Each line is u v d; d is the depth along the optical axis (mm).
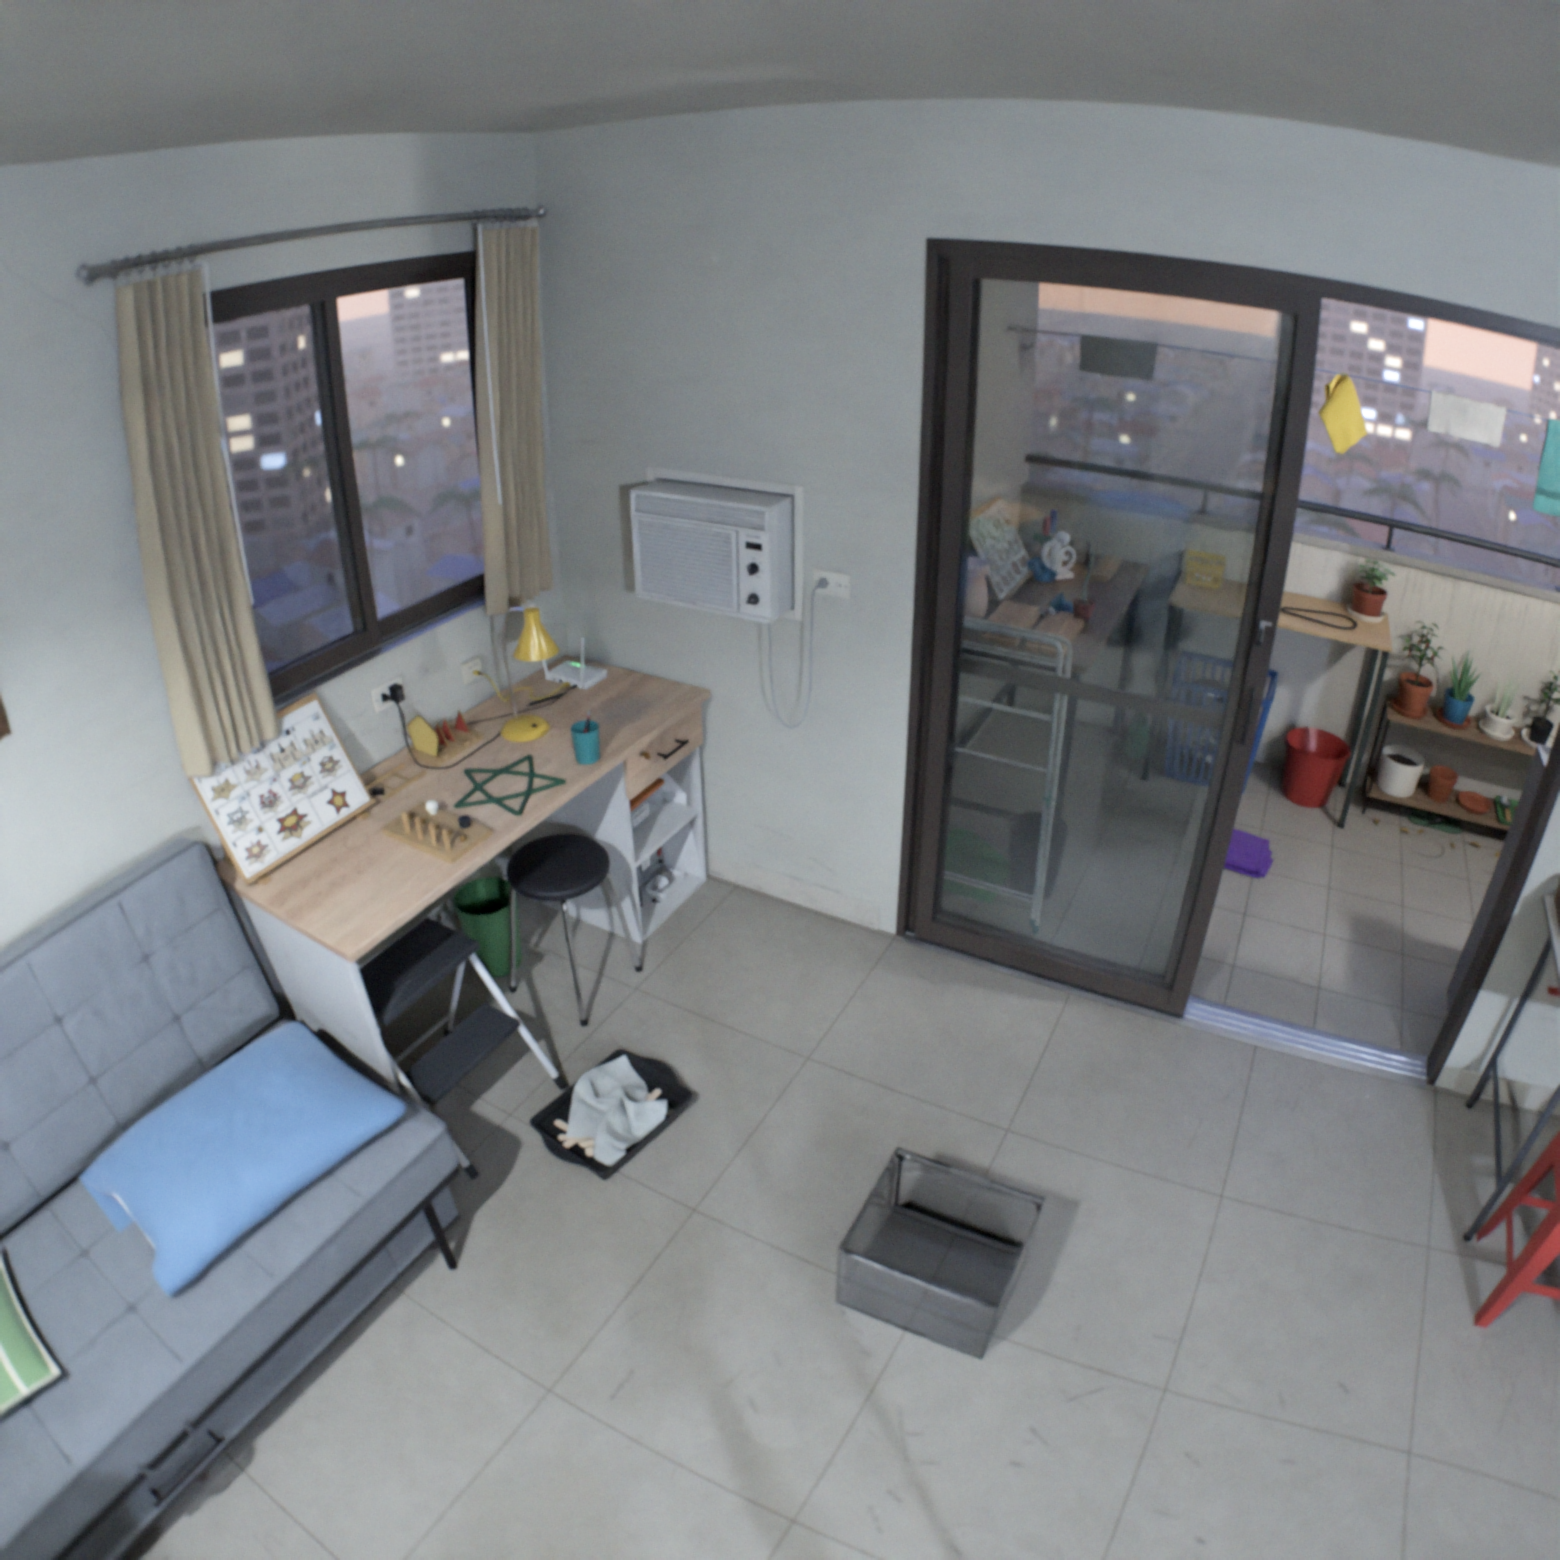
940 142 2199
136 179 1661
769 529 2724
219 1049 2081
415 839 2399
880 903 3254
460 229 2564
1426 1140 2347
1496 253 1694
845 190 2361
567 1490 1626
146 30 838
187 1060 1997
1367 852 3617
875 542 2741
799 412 2687
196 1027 2025
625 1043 2825
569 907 3335
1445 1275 1946
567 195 2734
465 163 2500
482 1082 2663
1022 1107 2603
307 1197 1767
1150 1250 2158
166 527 1926
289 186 2028
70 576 1799
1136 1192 2321
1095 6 1089
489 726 2971
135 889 1917
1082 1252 2172
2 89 922
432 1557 1451
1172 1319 1976
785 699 3104
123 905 1883
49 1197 1811
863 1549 1531
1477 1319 1800
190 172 1775
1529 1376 1655
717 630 3123
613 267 2767
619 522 3136
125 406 1751
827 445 2689
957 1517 1586
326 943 2064
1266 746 4225
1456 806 3706
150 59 961
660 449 2951
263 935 2273
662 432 2923
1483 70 987
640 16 1228
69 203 1541
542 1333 1972
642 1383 1875
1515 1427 1560
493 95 1850
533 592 3127
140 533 1877
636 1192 2354
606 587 3270
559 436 3112
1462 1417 1606
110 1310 1433
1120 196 2063
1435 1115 2422
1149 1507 1561
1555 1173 1737
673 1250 2202
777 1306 2068
